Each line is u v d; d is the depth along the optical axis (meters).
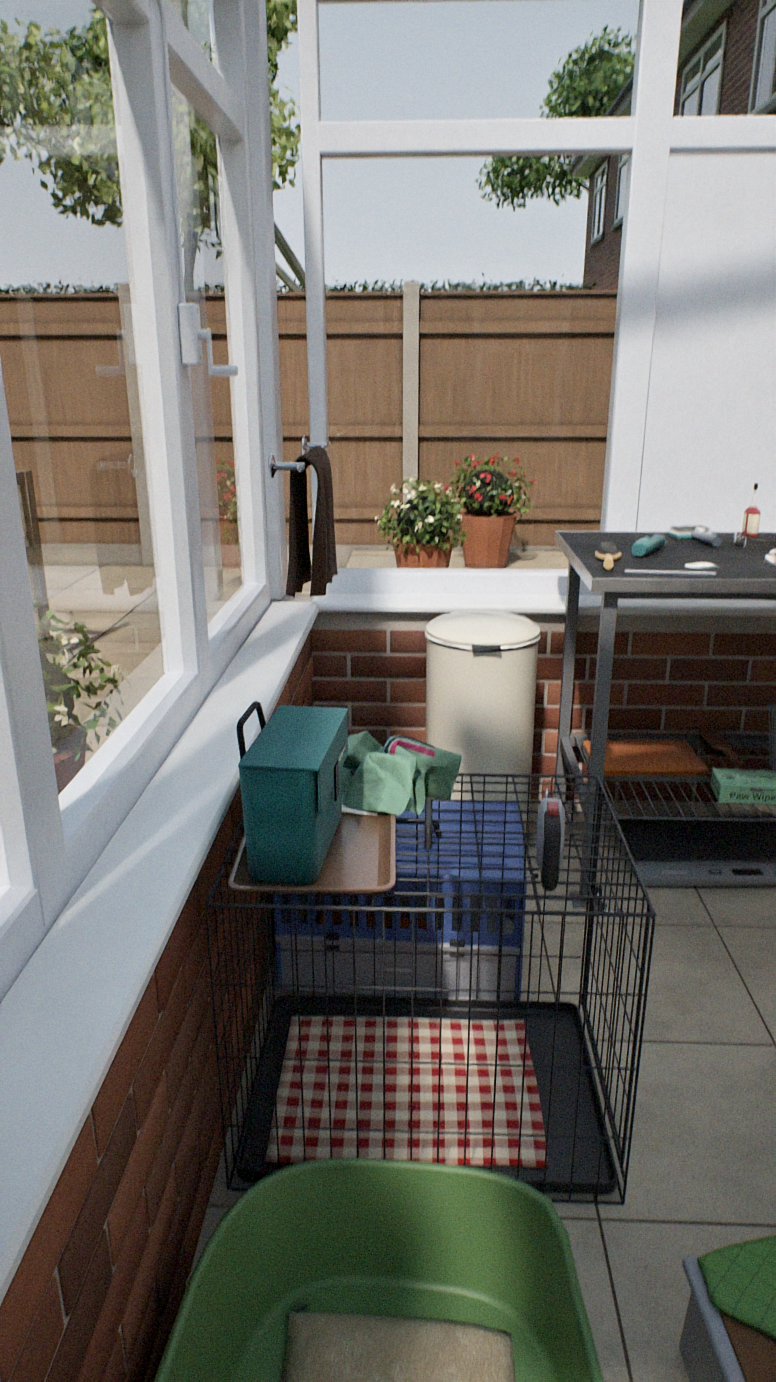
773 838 2.443
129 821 1.335
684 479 2.559
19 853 1.039
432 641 2.309
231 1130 1.465
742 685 2.615
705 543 2.314
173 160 1.539
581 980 1.826
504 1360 1.184
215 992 1.454
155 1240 1.140
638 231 2.345
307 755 1.289
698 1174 1.480
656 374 2.472
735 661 2.591
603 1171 1.475
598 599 2.608
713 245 2.363
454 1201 1.264
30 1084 0.845
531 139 2.291
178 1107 1.240
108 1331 0.972
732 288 2.394
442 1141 1.526
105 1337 0.962
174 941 1.211
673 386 2.480
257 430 2.401
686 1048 1.754
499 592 2.672
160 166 1.506
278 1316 1.255
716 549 2.243
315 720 1.417
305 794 1.264
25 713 1.014
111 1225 0.979
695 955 2.031
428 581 2.671
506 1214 1.243
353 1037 1.765
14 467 0.979
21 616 1.001
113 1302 0.986
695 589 1.929
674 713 2.650
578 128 2.279
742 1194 1.444
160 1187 1.160
